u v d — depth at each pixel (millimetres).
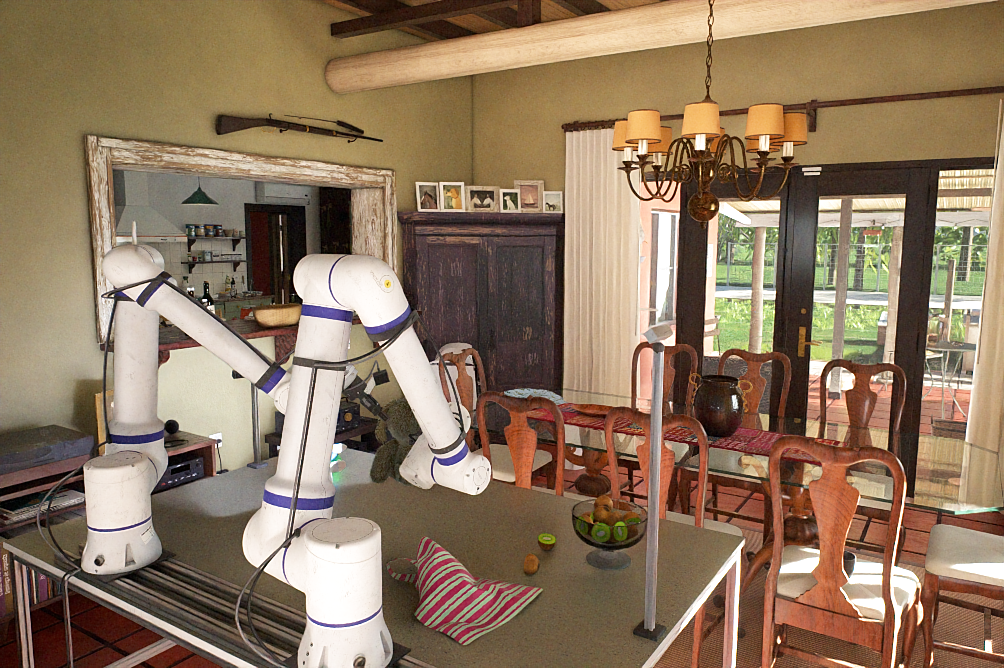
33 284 3482
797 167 4993
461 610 1786
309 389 1599
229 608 1790
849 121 4793
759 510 4584
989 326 4323
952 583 2702
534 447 3009
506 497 2632
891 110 4658
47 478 3193
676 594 1924
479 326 5809
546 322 5926
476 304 5789
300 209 10926
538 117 6027
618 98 5636
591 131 5559
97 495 1937
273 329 4354
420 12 4517
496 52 4203
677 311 5556
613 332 5741
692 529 2353
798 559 2717
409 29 5487
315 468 1630
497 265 5785
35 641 3066
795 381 5144
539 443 6026
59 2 3491
